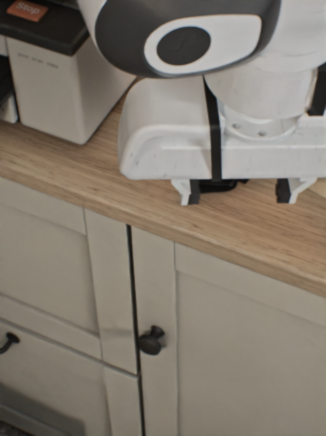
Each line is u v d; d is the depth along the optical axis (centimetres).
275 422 117.3
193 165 73.7
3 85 101.6
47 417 148.8
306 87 64.2
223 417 122.5
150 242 101.0
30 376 140.8
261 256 93.6
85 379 133.0
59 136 103.2
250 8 54.9
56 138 104.5
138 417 132.5
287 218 96.6
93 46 96.3
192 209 97.6
